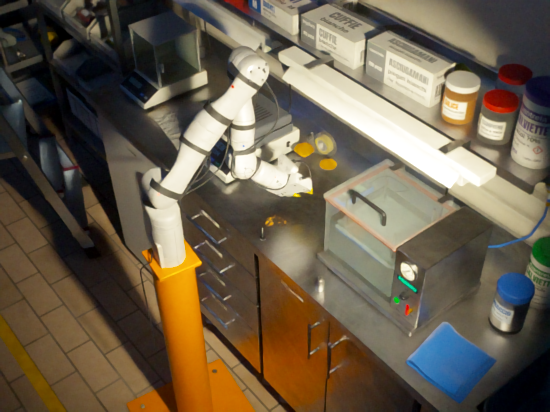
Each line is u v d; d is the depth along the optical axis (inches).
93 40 130.05
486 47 80.22
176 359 99.75
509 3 75.35
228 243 100.77
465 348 79.99
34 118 140.88
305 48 86.47
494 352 80.19
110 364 122.35
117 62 123.78
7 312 130.90
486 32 79.33
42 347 125.09
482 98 78.33
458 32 82.45
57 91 158.10
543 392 85.38
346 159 105.56
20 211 150.78
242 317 108.79
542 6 72.43
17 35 166.84
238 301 107.26
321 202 98.72
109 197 153.73
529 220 84.84
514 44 77.10
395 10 88.80
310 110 111.46
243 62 76.68
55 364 122.47
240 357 123.14
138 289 134.63
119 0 139.40
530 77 73.18
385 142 74.02
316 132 110.47
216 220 100.58
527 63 76.84
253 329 107.40
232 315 111.74
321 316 88.04
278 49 111.53
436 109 76.90
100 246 143.00
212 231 103.43
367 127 75.63
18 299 133.14
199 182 102.08
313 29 85.16
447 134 73.65
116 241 143.98
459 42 82.98
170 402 116.25
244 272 100.78
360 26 83.39
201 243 108.35
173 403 116.10
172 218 83.79
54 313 130.62
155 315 130.04
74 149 166.10
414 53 77.35
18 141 122.12
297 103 113.45
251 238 93.74
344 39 81.70
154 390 117.93
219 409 115.21
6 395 118.08
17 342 125.92
